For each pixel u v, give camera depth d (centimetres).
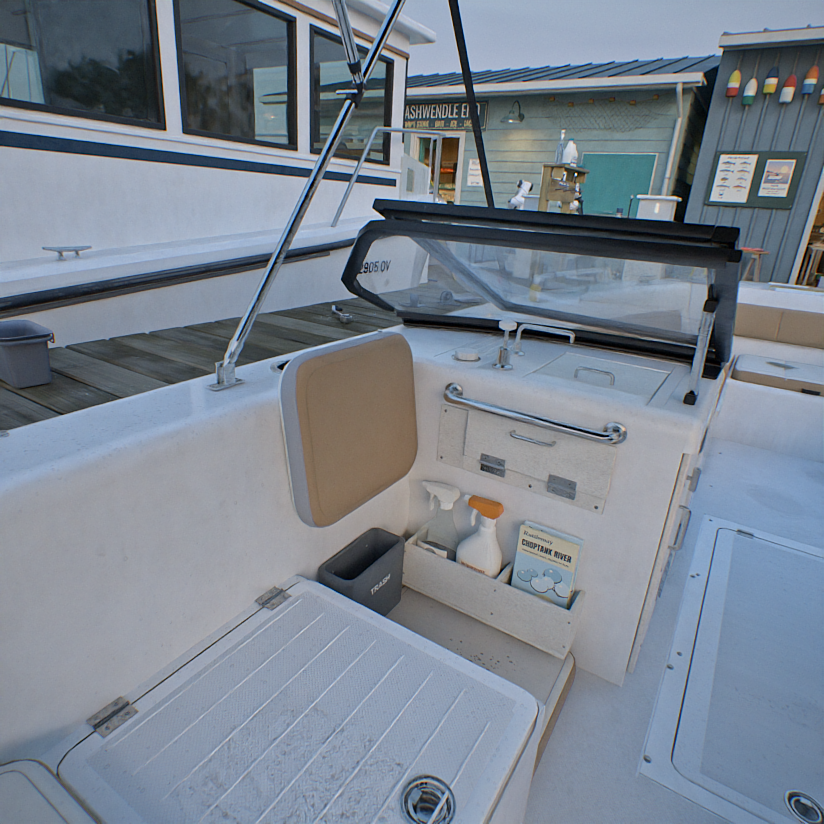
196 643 89.7
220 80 402.8
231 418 93.0
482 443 123.8
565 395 113.2
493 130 867.5
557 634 117.2
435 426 131.5
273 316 246.0
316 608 98.7
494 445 122.2
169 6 218.5
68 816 57.7
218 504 92.1
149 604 82.5
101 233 217.5
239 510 95.8
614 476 110.9
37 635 69.9
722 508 202.8
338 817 65.6
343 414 107.8
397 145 362.9
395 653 90.0
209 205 255.2
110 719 75.6
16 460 72.0
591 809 97.3
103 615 76.8
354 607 99.5
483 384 121.7
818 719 118.1
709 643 137.4
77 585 73.7
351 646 90.8
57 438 78.7
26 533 67.8
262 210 281.9
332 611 98.2
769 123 683.7
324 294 306.7
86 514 73.8
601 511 114.0
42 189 196.7
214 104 403.4
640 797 99.8
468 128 883.0
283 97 1000.0
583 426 111.6
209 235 259.1
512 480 123.5
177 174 238.3
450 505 129.2
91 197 211.1
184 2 310.2
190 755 71.7
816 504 210.2
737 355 295.2
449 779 70.8
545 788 100.3
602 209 807.7
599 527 115.6
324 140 1161.5
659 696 121.3
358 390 111.1
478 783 70.6
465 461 129.0
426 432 133.4
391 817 66.0
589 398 111.2
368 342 113.8
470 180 907.7
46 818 57.2
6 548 66.1
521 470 120.2
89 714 75.7
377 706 80.3
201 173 247.9
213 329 216.6
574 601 118.2
